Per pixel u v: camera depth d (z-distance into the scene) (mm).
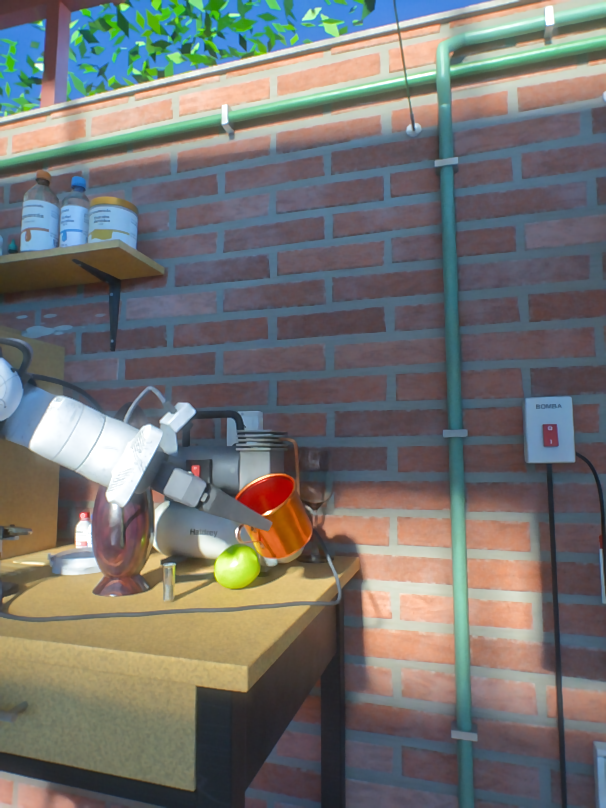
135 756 566
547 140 1038
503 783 949
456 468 994
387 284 1102
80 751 586
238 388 1178
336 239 1147
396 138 1129
